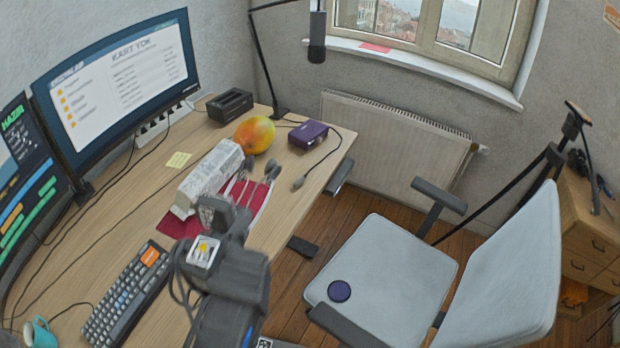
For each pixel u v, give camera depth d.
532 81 0.752
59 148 0.442
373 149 1.348
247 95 0.979
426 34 1.015
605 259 0.507
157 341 0.389
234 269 0.236
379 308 0.707
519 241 0.433
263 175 0.763
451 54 1.015
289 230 0.628
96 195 0.664
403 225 1.502
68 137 0.464
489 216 1.318
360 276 0.799
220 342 0.183
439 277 0.779
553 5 0.470
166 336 0.402
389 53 1.083
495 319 0.340
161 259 0.516
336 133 0.930
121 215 0.618
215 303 0.210
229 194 0.702
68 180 0.497
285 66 1.371
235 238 0.368
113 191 0.683
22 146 0.310
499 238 0.562
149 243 0.543
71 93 0.428
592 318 0.745
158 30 0.618
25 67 0.308
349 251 0.871
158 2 0.698
